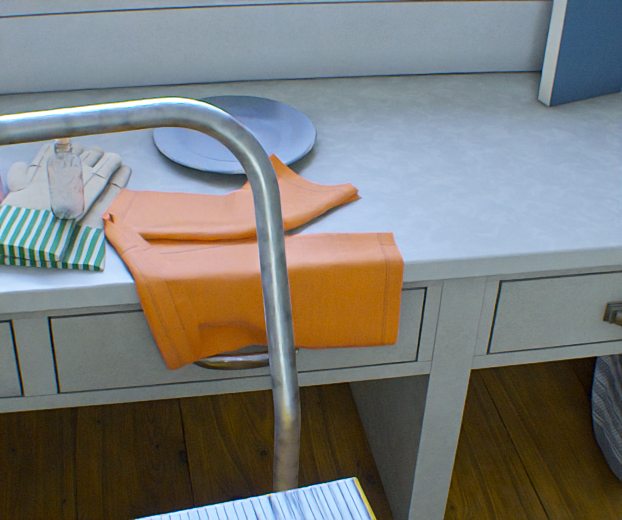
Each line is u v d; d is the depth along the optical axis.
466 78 1.611
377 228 1.245
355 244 1.206
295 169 1.351
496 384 1.841
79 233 1.189
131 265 1.142
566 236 1.252
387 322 1.220
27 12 1.430
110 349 1.206
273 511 0.743
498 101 1.549
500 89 1.585
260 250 0.796
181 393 1.267
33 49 1.464
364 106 1.511
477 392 1.821
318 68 1.573
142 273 1.134
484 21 1.580
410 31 1.566
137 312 1.184
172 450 1.670
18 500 1.561
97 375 1.225
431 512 1.491
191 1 1.472
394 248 1.207
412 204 1.294
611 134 1.482
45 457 1.639
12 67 1.472
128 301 1.145
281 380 0.811
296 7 1.509
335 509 0.748
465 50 1.603
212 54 1.525
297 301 1.183
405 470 1.485
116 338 1.199
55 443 1.666
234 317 1.171
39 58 1.473
